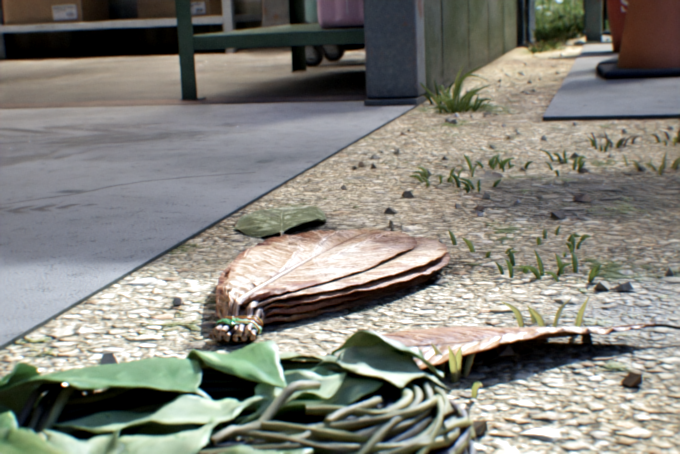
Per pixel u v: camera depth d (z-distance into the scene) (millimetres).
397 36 2092
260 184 1245
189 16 2393
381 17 2092
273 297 716
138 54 5146
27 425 403
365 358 430
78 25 4914
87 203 1173
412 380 418
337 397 408
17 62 4875
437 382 416
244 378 427
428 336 643
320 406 382
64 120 2104
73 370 436
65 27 4931
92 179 1341
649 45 2449
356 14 2446
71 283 828
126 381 420
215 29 5411
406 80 2104
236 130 1799
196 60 4286
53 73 3817
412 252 828
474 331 650
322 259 800
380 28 2096
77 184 1307
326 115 1972
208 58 4409
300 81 2864
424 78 2174
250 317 691
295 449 353
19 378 445
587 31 4095
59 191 1261
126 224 1047
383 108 2051
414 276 771
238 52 4852
